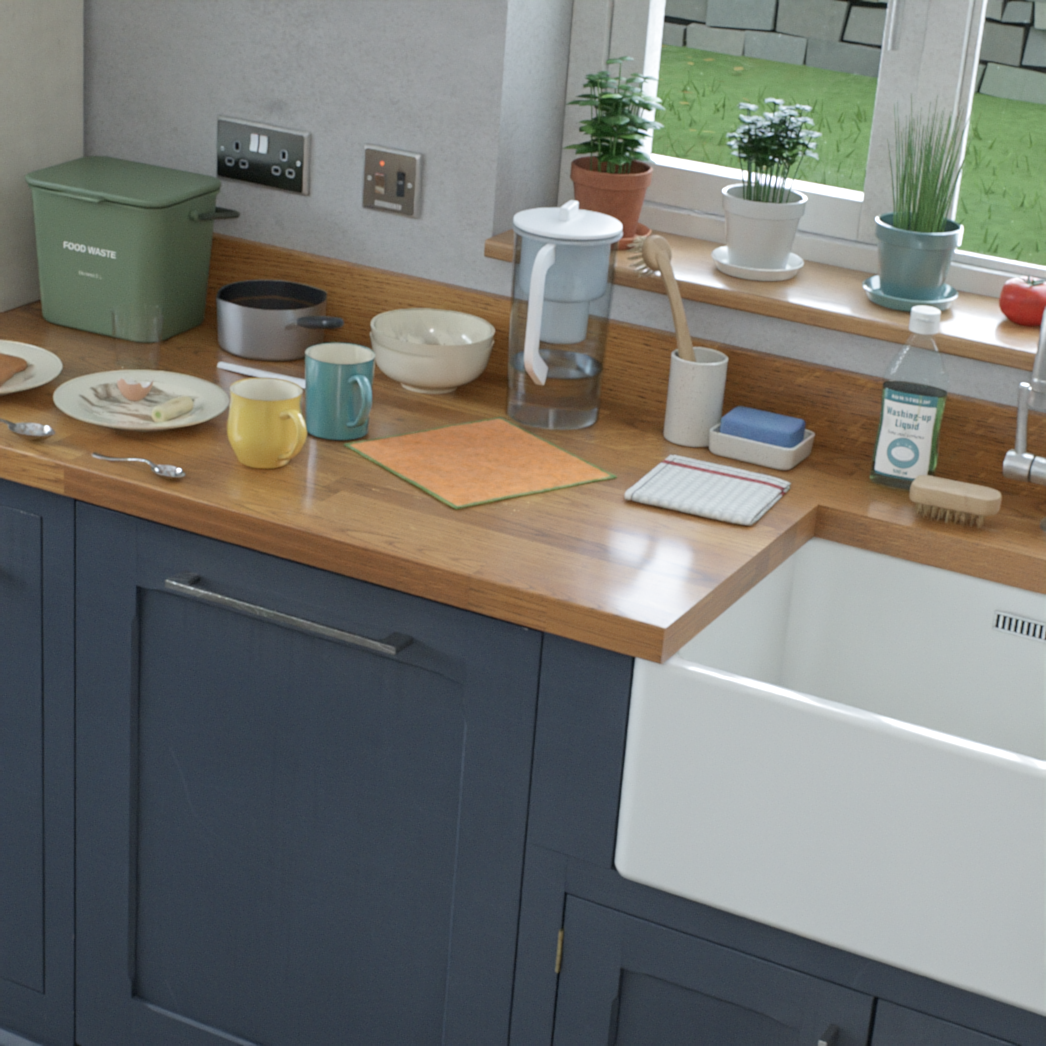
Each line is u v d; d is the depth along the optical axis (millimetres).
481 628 2377
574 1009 2470
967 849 2169
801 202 2791
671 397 2738
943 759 2153
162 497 2492
